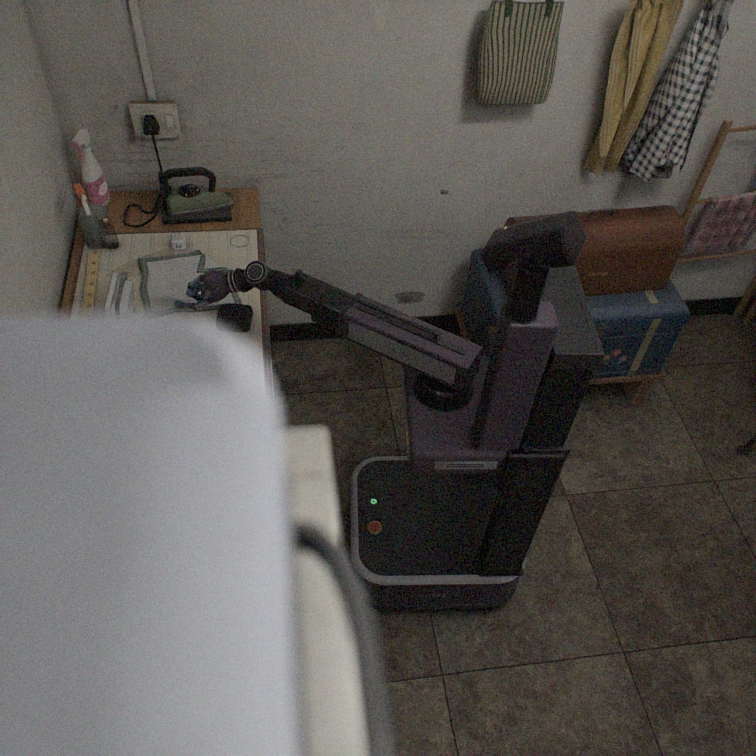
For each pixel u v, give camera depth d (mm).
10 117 1910
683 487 2845
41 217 2094
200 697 174
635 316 2688
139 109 2344
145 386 237
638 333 2757
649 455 2940
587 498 2783
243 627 188
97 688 174
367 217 2820
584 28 2396
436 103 2511
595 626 2445
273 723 178
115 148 2463
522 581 2537
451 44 2367
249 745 170
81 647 180
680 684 2335
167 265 2294
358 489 2448
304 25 2256
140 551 198
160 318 258
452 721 2215
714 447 2988
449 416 1863
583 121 2649
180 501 209
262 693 181
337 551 319
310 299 1921
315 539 324
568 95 2564
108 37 2202
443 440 1810
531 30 2294
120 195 2541
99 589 190
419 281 3106
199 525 204
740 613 2510
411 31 2317
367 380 3117
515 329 1481
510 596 2402
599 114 2638
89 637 182
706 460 2941
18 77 2001
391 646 2356
